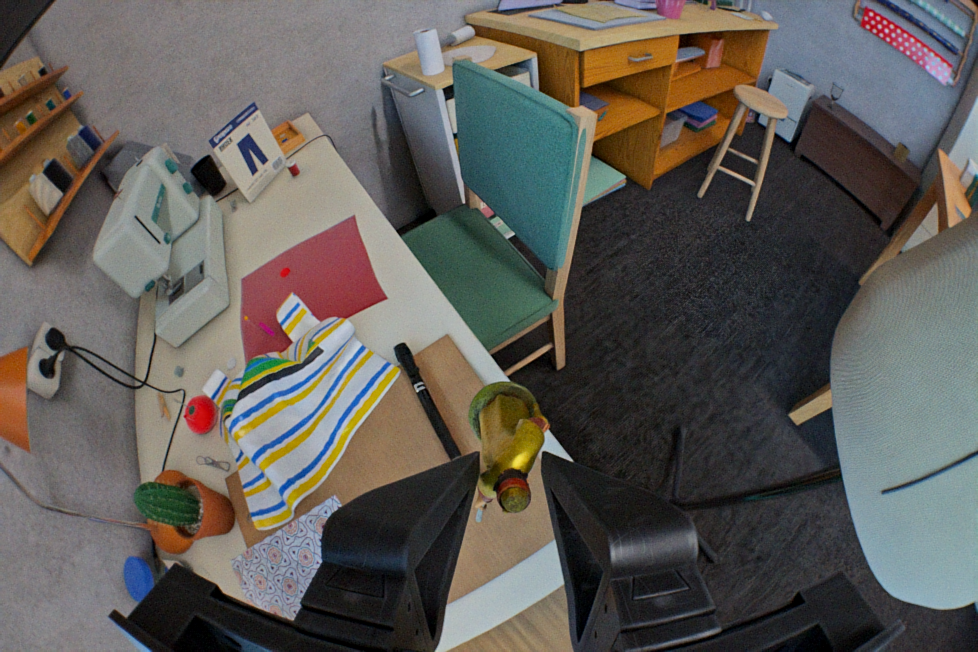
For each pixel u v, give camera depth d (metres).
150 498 0.264
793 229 1.425
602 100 1.340
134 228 0.385
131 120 0.650
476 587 0.326
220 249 0.665
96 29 0.360
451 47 1.041
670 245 1.462
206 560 0.351
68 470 0.263
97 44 0.396
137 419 0.494
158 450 0.454
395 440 0.430
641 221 1.553
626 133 1.545
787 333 1.158
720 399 1.088
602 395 1.173
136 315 0.651
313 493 0.401
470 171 0.864
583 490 0.085
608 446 1.081
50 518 0.180
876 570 0.125
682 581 0.050
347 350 0.493
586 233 1.552
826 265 1.284
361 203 0.691
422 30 0.811
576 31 0.833
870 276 0.206
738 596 0.722
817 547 0.715
